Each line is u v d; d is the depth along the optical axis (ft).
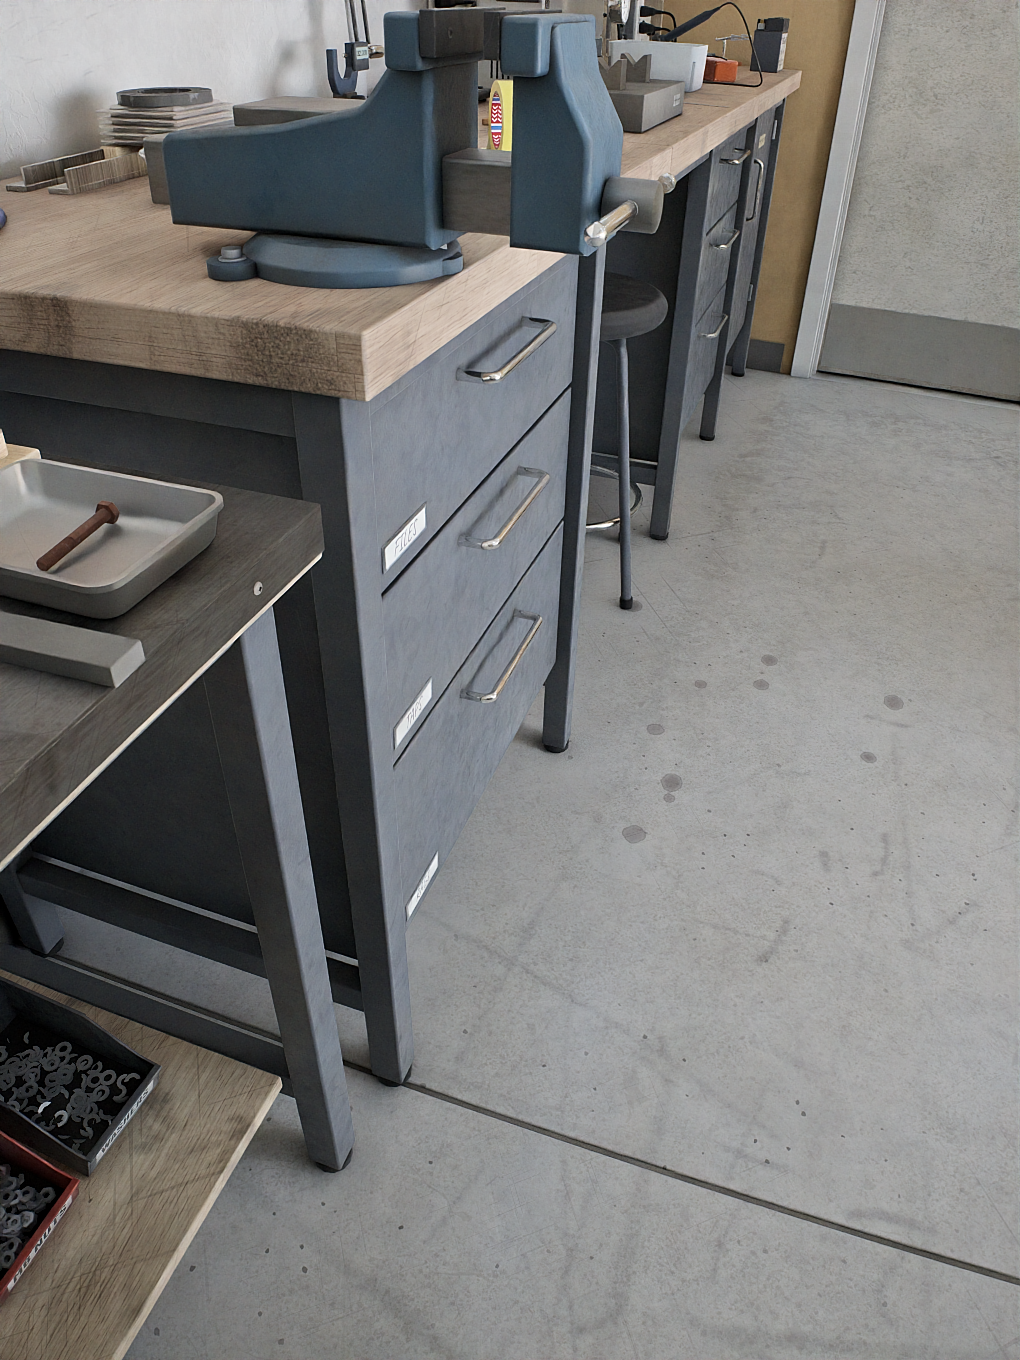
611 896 4.583
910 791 5.222
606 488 8.112
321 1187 3.436
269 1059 3.241
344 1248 3.267
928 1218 3.389
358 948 3.288
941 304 9.818
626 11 4.703
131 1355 2.962
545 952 4.312
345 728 2.692
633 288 5.898
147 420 2.484
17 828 1.377
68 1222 2.716
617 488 8.118
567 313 3.853
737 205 7.778
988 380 10.069
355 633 2.480
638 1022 4.035
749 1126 3.671
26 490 1.981
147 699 1.612
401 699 3.046
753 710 5.757
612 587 6.836
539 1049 3.921
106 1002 3.392
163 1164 2.872
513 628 4.110
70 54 3.464
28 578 1.613
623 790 5.172
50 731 1.423
